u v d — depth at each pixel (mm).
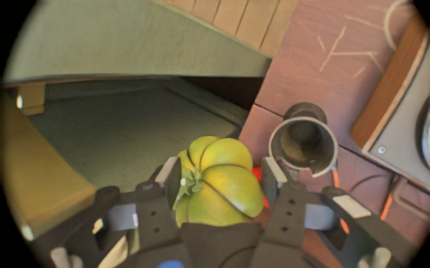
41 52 64
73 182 56
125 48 98
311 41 221
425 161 133
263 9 908
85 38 77
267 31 927
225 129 743
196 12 1039
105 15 79
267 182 124
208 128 695
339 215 80
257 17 928
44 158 58
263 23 925
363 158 229
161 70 133
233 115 916
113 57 95
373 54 199
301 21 219
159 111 673
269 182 118
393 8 178
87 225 70
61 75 77
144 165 409
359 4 191
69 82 630
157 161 436
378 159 161
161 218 67
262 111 264
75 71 81
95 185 318
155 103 722
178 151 501
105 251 80
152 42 113
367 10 190
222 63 212
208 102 955
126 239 241
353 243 71
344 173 241
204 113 814
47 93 496
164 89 934
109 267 201
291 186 97
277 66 243
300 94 240
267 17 911
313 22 215
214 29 164
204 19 1031
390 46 190
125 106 613
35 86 87
